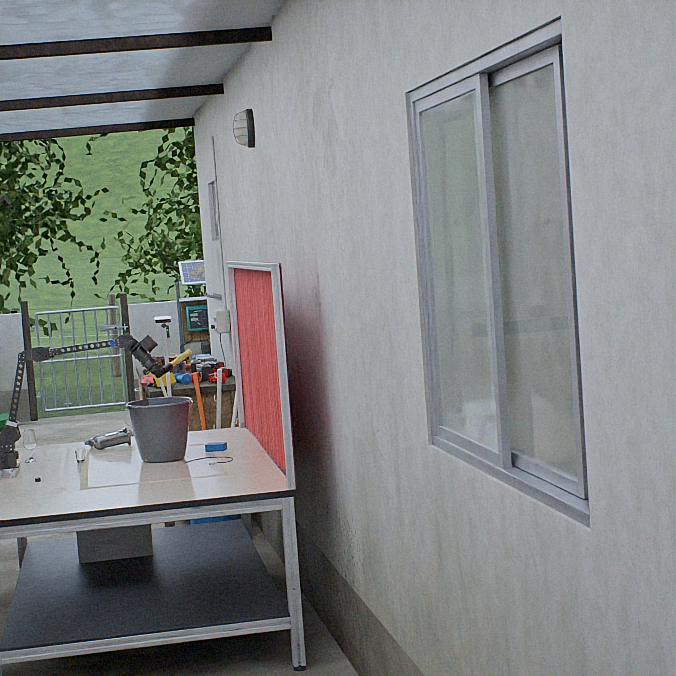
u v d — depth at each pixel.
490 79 3.057
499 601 3.167
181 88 7.682
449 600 3.629
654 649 2.288
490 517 3.182
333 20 4.497
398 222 3.836
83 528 4.986
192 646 5.593
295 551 5.138
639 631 2.346
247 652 5.457
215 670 5.255
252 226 6.995
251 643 5.576
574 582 2.650
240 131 6.603
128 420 13.277
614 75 2.249
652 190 2.140
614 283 2.324
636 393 2.271
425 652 3.958
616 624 2.449
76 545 6.642
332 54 4.562
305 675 5.117
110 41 5.679
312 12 4.854
